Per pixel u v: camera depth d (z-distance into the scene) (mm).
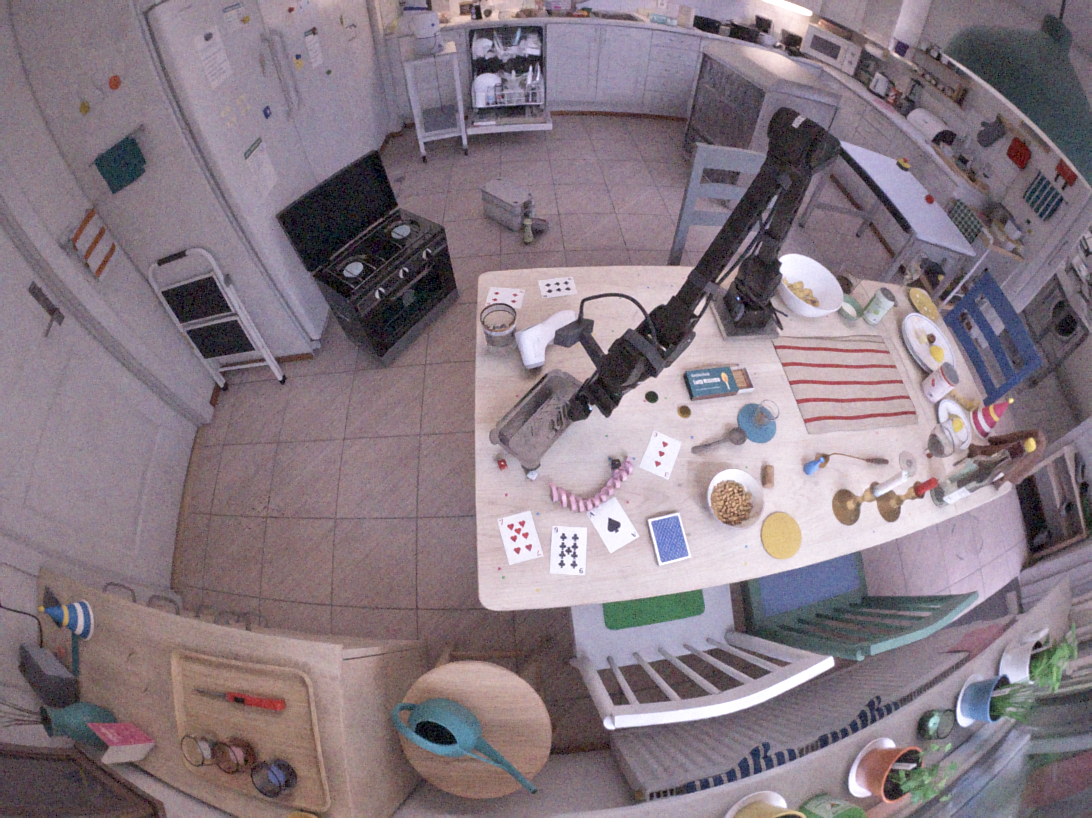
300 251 1422
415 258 1559
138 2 306
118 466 1085
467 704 695
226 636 572
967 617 1185
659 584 707
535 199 2373
